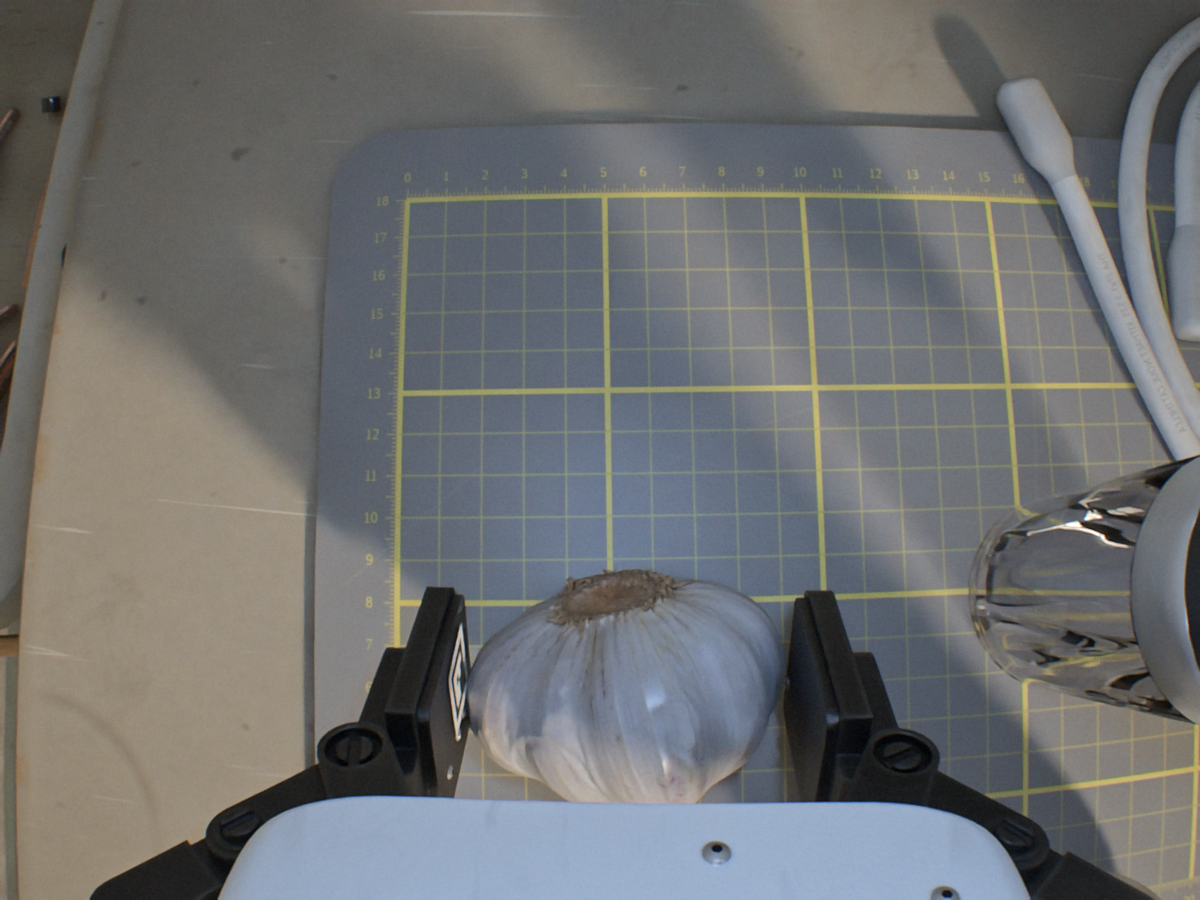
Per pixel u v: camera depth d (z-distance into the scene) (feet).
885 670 0.714
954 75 0.812
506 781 0.702
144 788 0.709
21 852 0.697
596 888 0.338
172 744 0.716
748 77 0.812
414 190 0.785
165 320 0.778
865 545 0.731
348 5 0.829
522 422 0.750
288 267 0.784
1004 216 0.778
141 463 0.756
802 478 0.740
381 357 0.760
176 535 0.746
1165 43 0.804
